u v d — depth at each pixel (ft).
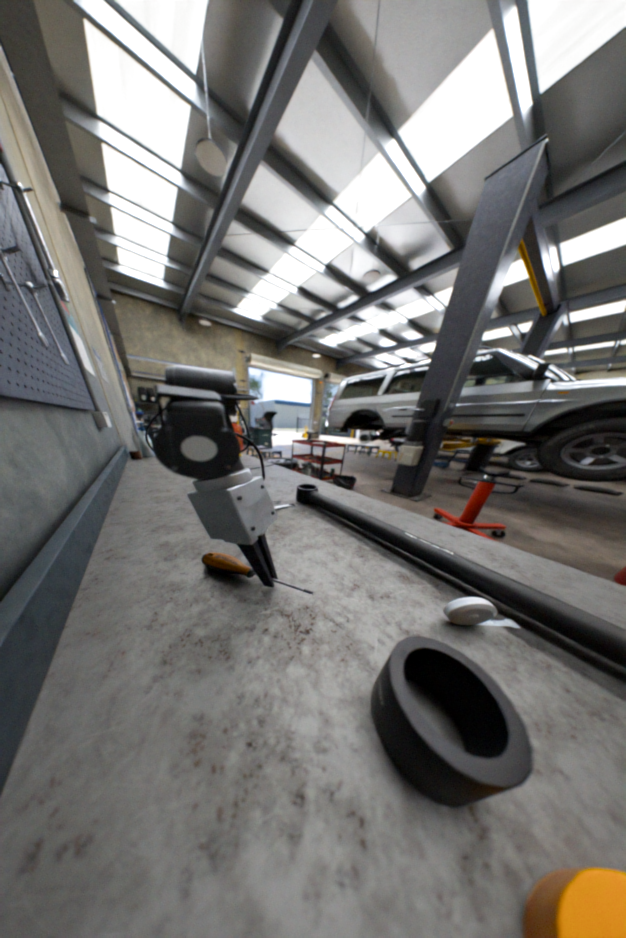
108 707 0.528
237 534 0.709
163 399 27.468
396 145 9.358
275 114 7.678
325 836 0.373
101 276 7.488
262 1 6.321
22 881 0.328
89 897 0.319
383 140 8.994
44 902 0.314
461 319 6.373
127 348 23.648
